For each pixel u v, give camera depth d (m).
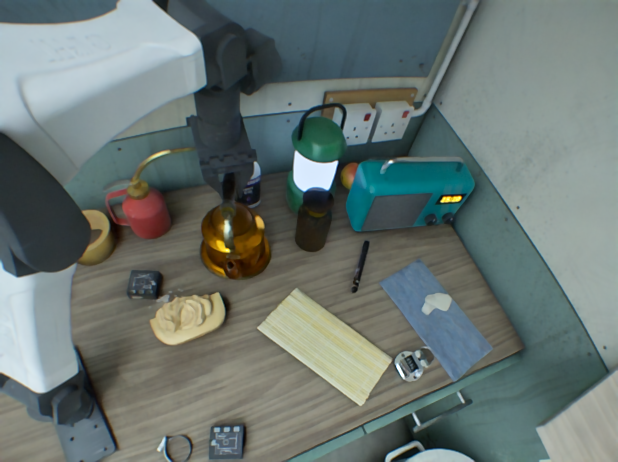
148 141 0.601
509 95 0.612
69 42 0.255
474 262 0.843
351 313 0.703
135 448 0.520
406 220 0.770
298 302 0.677
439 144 0.832
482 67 0.641
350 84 0.677
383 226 0.768
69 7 0.416
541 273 0.681
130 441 0.522
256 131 0.691
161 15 0.289
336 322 0.677
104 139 0.280
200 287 0.655
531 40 0.541
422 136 0.878
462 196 0.741
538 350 0.741
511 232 0.719
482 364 0.721
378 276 0.755
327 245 0.760
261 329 0.636
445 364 0.698
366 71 0.643
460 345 0.725
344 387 0.626
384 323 0.710
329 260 0.745
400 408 0.669
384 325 0.708
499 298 0.803
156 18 0.286
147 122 0.565
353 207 0.736
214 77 0.337
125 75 0.263
